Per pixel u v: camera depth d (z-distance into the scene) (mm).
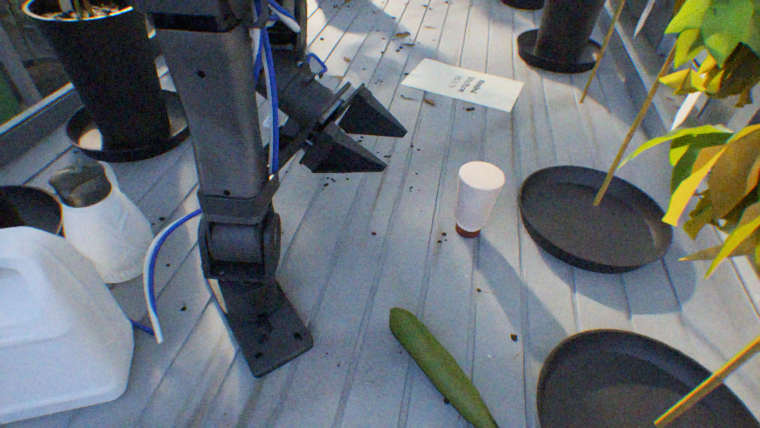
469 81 1023
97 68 673
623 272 610
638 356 514
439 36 1220
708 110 2352
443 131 865
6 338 352
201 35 328
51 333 358
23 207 663
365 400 471
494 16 1350
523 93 992
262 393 473
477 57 1126
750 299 560
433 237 656
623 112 943
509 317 554
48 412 440
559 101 970
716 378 351
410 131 861
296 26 418
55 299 352
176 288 569
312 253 620
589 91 1009
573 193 732
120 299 554
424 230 661
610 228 673
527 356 519
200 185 427
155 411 456
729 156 265
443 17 1329
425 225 669
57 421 446
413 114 909
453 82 1016
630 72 1018
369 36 1212
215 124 389
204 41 331
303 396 472
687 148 311
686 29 423
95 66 670
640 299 582
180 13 311
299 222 665
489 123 893
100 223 511
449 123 893
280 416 456
